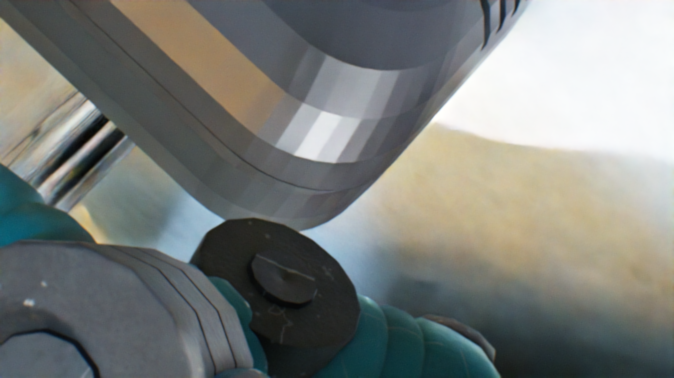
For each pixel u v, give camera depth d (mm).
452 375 141
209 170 275
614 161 339
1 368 93
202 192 282
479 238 386
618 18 312
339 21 260
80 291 93
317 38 260
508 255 383
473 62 280
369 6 261
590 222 357
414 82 265
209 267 136
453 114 361
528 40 331
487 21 276
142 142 283
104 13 267
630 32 313
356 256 425
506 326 403
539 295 386
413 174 386
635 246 353
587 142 340
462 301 408
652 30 309
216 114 266
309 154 265
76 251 94
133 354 93
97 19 268
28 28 281
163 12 263
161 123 274
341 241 425
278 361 135
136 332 93
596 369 391
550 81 335
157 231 489
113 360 93
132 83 272
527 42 331
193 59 263
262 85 261
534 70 336
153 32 264
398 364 139
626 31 313
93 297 93
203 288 105
